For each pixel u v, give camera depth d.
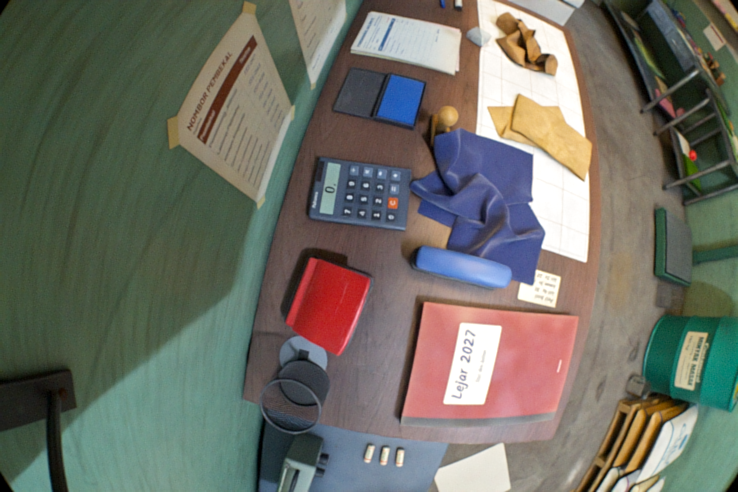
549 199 0.447
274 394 0.366
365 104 0.462
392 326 0.419
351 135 0.457
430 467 0.511
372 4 0.507
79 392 0.087
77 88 0.065
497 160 0.453
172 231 0.191
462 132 0.448
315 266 0.392
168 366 0.199
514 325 0.399
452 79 0.476
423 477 0.506
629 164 1.263
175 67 0.134
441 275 0.422
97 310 0.114
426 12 0.505
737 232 0.598
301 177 0.447
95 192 0.103
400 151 0.454
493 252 0.432
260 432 0.531
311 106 0.450
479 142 0.457
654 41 1.185
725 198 0.728
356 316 0.349
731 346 0.376
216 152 0.226
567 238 0.439
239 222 0.312
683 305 1.132
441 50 0.482
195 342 0.249
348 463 0.512
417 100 0.453
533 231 0.421
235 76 0.211
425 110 0.465
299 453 0.432
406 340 0.417
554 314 0.422
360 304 0.351
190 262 0.226
